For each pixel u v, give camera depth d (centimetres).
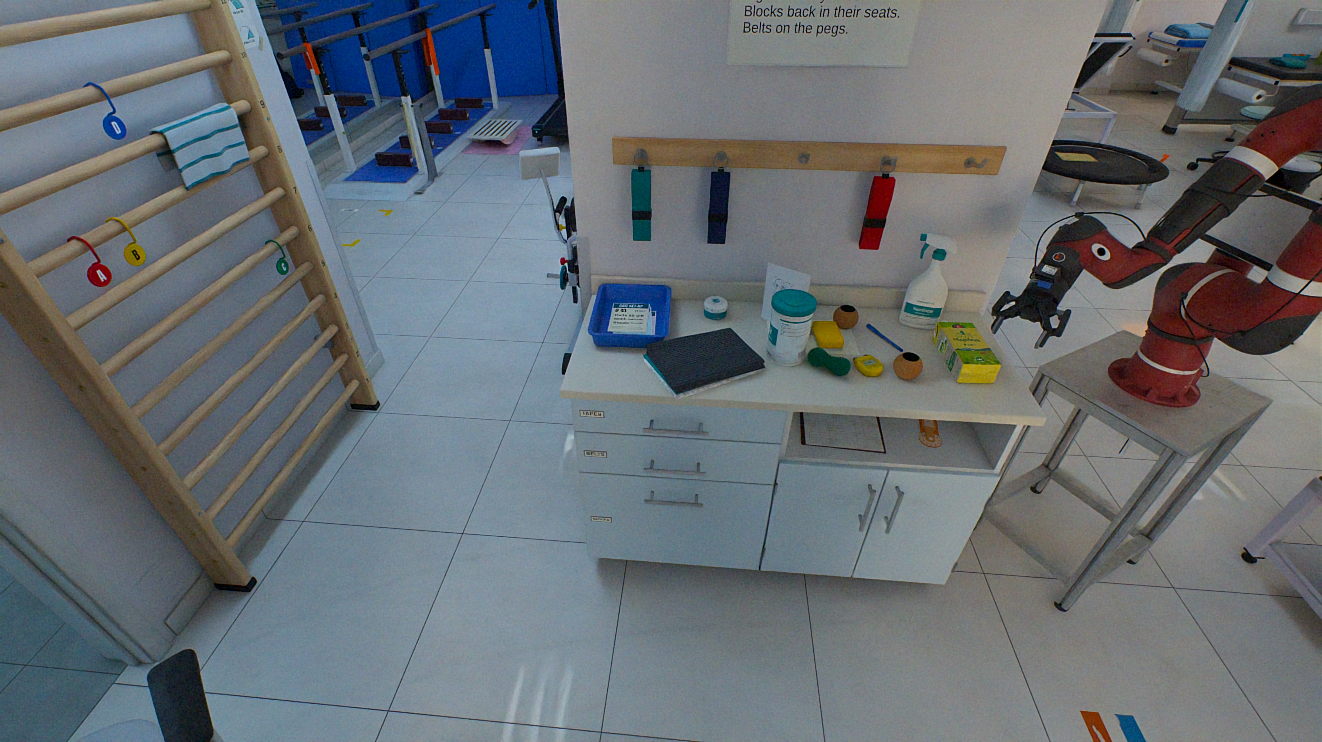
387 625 185.3
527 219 430.9
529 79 713.4
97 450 155.8
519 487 229.7
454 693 169.1
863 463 160.2
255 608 190.0
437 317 326.6
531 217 433.7
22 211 135.8
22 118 125.5
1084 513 218.9
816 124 150.8
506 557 204.7
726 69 145.0
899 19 135.0
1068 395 165.8
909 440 166.2
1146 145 562.1
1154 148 555.0
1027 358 294.9
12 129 133.0
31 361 139.2
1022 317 132.6
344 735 160.5
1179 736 159.7
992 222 161.9
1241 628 183.6
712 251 174.8
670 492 172.0
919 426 170.8
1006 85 141.6
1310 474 233.7
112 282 157.3
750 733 160.6
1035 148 149.5
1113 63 666.4
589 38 143.7
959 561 202.9
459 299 341.8
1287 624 184.6
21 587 196.2
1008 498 224.6
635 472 168.2
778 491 167.5
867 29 136.8
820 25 137.2
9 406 135.3
